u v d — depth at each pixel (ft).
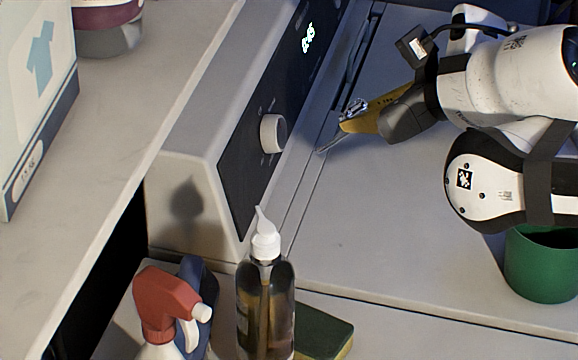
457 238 4.974
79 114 3.135
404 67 5.980
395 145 5.471
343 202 5.148
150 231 4.841
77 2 3.195
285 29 5.398
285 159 5.366
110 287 5.542
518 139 3.560
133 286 3.656
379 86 5.844
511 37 3.765
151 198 4.724
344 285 4.745
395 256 4.882
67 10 3.018
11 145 2.740
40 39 2.840
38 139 2.922
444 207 5.130
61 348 4.565
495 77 3.748
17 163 2.795
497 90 3.756
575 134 3.652
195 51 3.380
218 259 4.836
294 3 5.523
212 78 4.953
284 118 5.323
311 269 4.816
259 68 5.077
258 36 5.214
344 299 4.684
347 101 5.856
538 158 3.404
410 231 5.005
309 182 5.252
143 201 5.450
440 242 4.953
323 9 5.895
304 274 4.792
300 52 5.549
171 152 4.561
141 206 5.486
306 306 4.504
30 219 2.802
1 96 2.639
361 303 4.667
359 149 5.444
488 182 3.503
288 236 4.971
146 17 3.523
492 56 3.791
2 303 2.581
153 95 3.207
